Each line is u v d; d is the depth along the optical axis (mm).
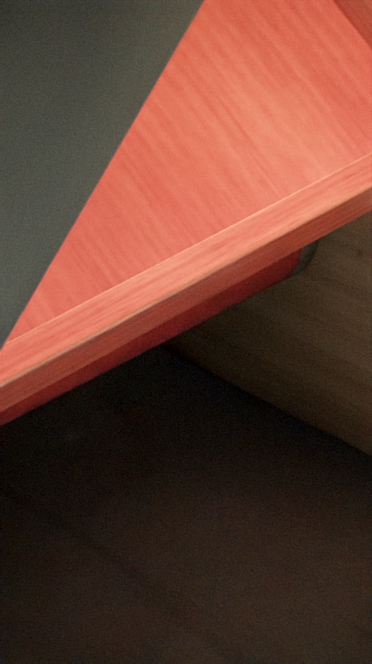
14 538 690
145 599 641
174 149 454
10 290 68
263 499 694
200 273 415
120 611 636
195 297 425
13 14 56
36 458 745
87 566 666
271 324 703
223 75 471
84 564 667
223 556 661
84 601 645
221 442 738
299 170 462
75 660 613
